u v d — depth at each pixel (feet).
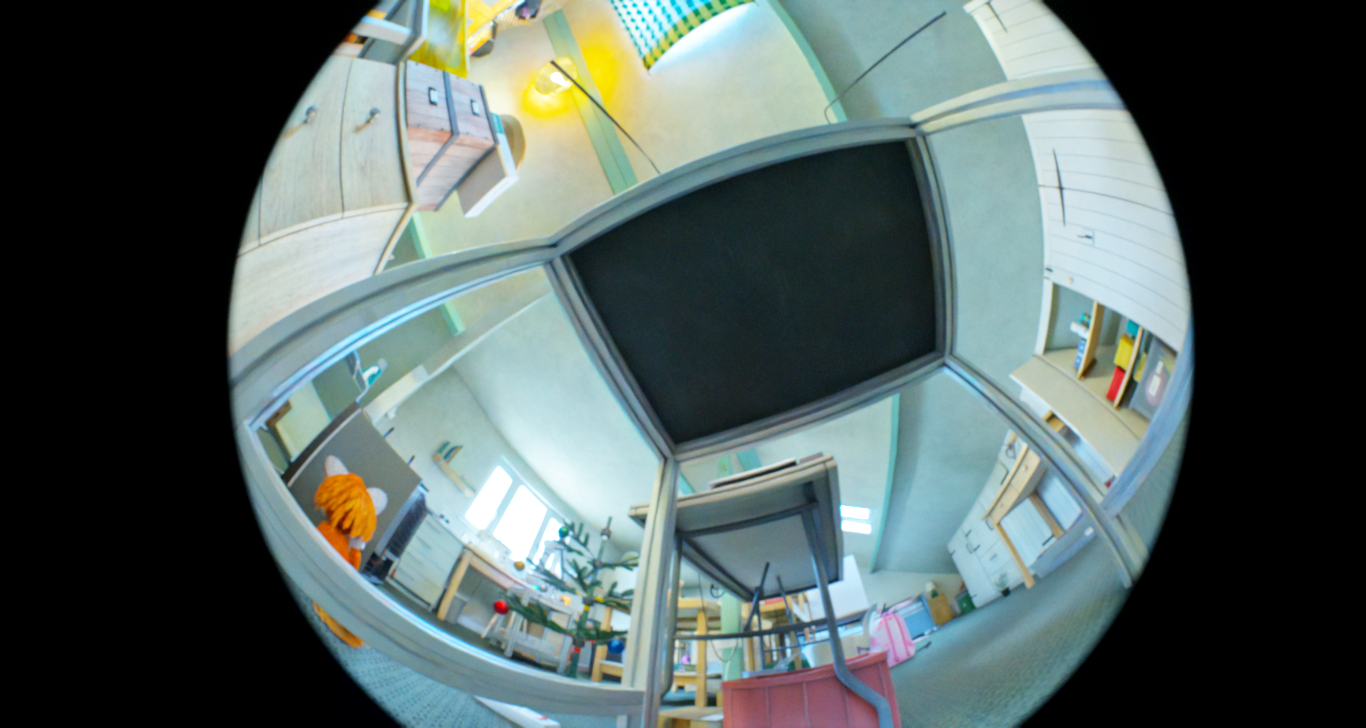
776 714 0.659
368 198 0.540
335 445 1.061
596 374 7.263
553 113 4.754
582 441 8.423
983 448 4.838
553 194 5.499
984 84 1.306
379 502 0.869
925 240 1.620
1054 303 2.403
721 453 2.296
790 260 1.751
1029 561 2.312
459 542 3.958
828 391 2.210
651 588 1.245
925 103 2.294
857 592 6.647
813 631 5.829
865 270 1.759
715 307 1.901
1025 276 2.712
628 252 1.728
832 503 2.207
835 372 2.129
